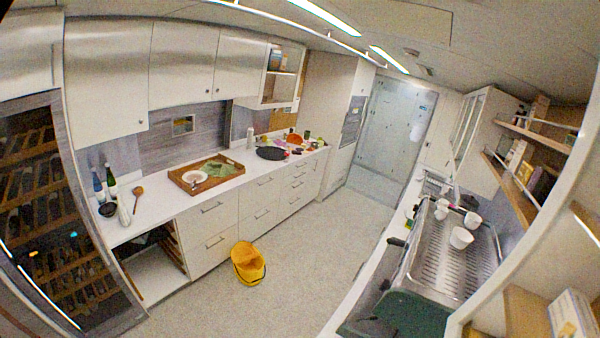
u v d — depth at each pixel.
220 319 1.537
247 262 1.967
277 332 1.550
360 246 2.694
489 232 0.907
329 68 2.634
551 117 0.626
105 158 1.197
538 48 0.301
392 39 0.965
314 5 0.653
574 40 0.171
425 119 3.860
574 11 0.113
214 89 1.479
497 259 0.724
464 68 0.980
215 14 0.943
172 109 1.655
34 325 0.415
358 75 2.580
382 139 4.479
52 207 0.674
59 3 0.300
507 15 0.260
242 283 1.929
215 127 2.167
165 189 1.489
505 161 0.888
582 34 0.140
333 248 2.593
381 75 3.009
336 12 0.726
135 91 0.985
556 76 0.366
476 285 0.587
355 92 2.719
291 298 1.890
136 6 0.603
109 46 0.720
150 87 1.058
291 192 2.617
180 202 1.406
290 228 2.781
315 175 2.992
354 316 0.814
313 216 3.084
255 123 2.490
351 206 3.472
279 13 0.881
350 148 3.449
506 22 0.289
